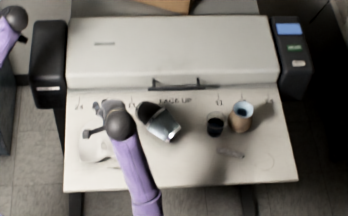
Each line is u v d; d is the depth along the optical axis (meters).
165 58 1.663
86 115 1.626
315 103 2.854
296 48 1.723
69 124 1.604
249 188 2.487
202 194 2.509
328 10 2.500
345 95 2.532
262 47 1.715
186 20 1.761
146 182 1.244
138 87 1.698
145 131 1.607
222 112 1.664
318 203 2.518
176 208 2.460
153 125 1.546
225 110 1.669
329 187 2.570
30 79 1.602
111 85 1.660
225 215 2.455
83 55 1.649
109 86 1.663
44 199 2.442
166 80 1.662
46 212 2.406
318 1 2.444
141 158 1.228
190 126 1.627
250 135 1.623
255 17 1.790
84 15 1.864
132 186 1.246
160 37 1.711
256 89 1.724
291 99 1.800
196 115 1.652
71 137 1.579
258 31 1.754
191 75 1.651
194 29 1.740
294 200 2.519
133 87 1.697
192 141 1.598
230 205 2.486
